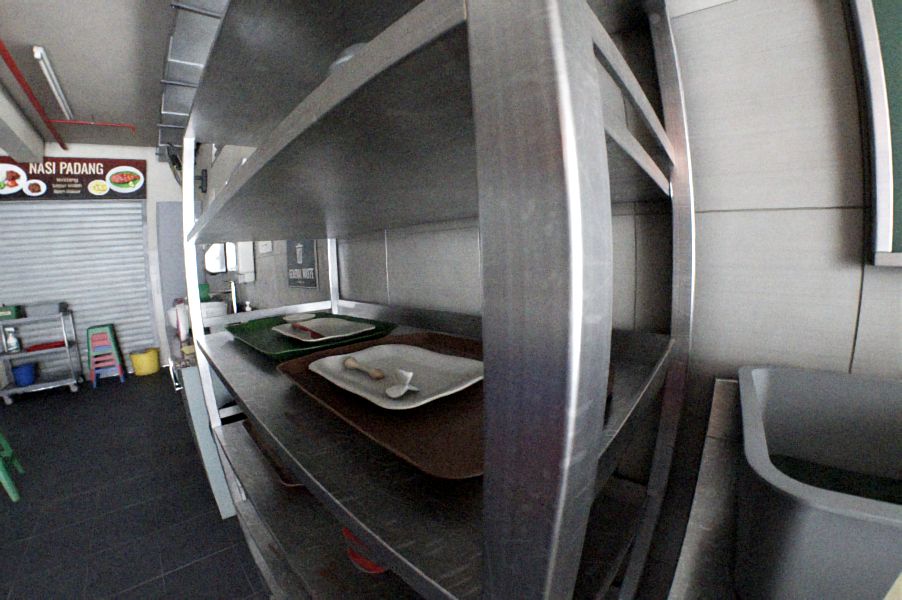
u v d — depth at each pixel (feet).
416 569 0.493
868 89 0.707
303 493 1.829
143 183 10.504
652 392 0.959
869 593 0.327
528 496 0.297
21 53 4.139
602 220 0.281
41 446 5.103
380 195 1.288
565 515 0.280
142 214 10.756
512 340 0.294
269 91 1.839
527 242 0.272
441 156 0.811
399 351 1.773
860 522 0.346
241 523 2.723
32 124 6.667
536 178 0.258
